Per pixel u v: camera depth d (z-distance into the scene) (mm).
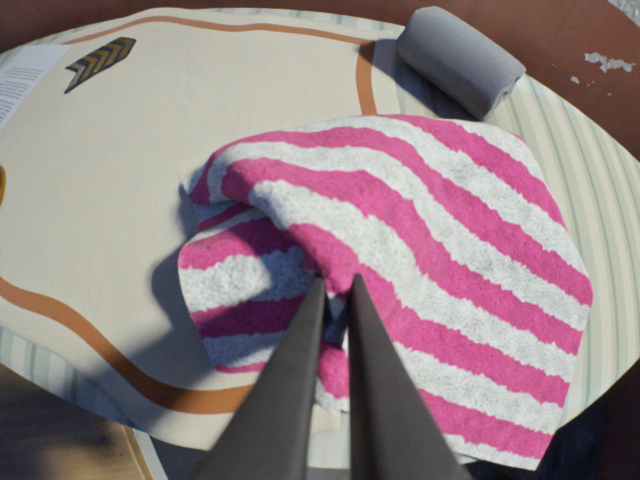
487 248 161
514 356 151
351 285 104
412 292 142
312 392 51
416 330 152
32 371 124
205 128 193
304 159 129
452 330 154
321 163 127
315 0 272
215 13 243
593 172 218
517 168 158
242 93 206
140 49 224
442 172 156
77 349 134
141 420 121
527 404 140
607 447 494
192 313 120
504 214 158
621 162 233
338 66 225
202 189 159
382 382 52
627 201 213
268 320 126
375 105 210
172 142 186
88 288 148
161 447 590
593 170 219
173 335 144
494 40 279
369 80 221
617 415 510
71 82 204
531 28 248
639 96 260
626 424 464
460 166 157
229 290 118
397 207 125
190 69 214
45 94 202
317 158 130
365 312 79
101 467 166
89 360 133
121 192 171
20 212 159
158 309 148
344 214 110
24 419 164
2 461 135
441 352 150
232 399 136
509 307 161
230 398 136
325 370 109
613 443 479
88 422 180
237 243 121
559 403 140
